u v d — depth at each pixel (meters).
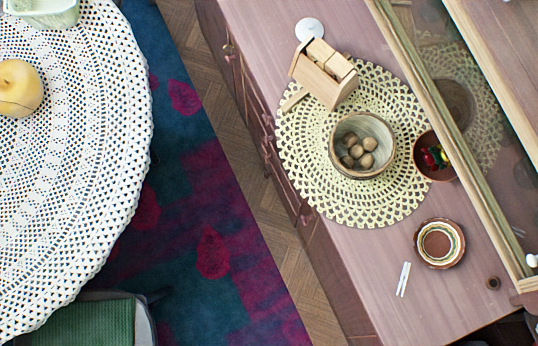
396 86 1.564
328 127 1.541
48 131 1.695
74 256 1.625
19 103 1.599
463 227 1.490
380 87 1.562
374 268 1.470
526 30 0.926
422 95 1.238
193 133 2.480
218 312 2.336
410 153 1.527
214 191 2.432
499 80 0.923
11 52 1.742
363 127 1.517
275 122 1.548
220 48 2.104
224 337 2.317
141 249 2.385
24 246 1.630
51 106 1.710
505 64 0.915
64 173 1.670
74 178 1.667
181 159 2.458
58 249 1.627
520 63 0.915
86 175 1.668
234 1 1.612
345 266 1.473
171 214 2.413
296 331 2.322
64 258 1.621
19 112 1.621
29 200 1.656
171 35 2.573
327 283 2.046
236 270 2.369
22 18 1.672
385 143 1.501
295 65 1.512
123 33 1.745
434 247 1.474
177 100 2.508
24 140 1.690
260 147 2.253
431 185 1.512
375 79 1.566
